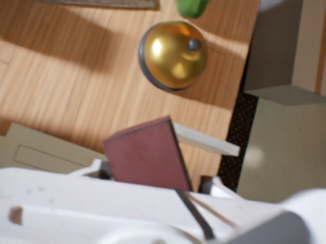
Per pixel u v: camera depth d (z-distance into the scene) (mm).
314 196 86
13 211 162
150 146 226
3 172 190
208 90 426
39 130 340
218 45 436
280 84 1389
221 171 1535
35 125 339
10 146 324
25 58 338
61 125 349
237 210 190
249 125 1615
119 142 227
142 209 176
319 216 80
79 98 358
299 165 1740
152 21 398
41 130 341
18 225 149
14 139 326
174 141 225
